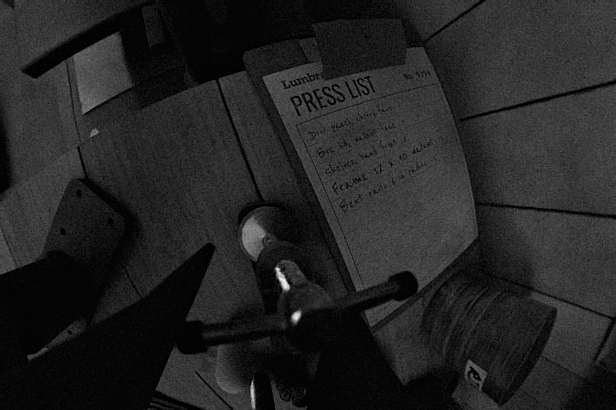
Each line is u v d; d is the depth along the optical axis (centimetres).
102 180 12.9
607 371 8.6
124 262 14.0
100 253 12.5
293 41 15.2
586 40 6.5
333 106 16.6
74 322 11.3
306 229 17.7
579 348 12.2
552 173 14.1
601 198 9.5
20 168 63.7
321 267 18.5
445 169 20.7
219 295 16.4
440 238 21.5
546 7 7.8
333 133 16.8
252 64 14.6
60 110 18.5
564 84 9.8
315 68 15.8
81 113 17.8
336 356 5.8
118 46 17.6
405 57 17.4
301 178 16.7
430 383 25.0
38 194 11.0
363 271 19.0
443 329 19.7
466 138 24.3
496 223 23.9
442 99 19.8
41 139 66.8
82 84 16.9
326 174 17.1
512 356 11.3
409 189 19.5
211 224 15.7
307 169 16.6
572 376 12.6
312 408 5.3
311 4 23.8
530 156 16.1
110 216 12.6
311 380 19.8
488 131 20.5
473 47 16.7
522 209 19.2
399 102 18.2
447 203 21.3
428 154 19.8
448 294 21.6
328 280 18.8
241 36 21.9
